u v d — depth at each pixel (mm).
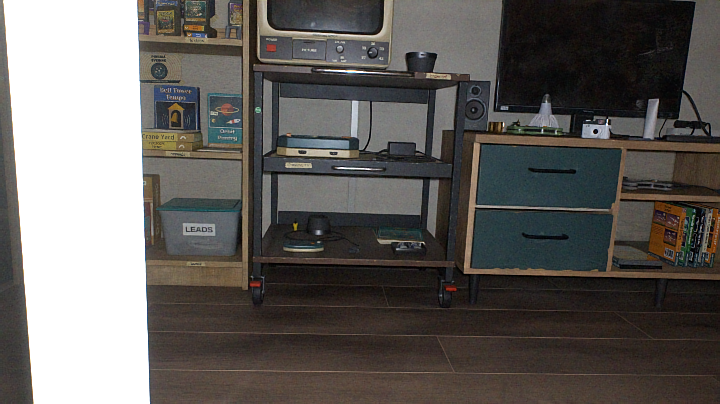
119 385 234
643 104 1711
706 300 1684
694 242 1588
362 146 1855
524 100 1685
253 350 1192
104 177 216
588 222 1476
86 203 218
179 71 1741
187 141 1533
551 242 1480
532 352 1245
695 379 1144
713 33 1857
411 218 1868
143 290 260
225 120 1707
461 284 1740
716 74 1884
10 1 202
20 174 214
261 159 1376
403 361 1170
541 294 1673
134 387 252
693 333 1404
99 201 218
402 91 1786
